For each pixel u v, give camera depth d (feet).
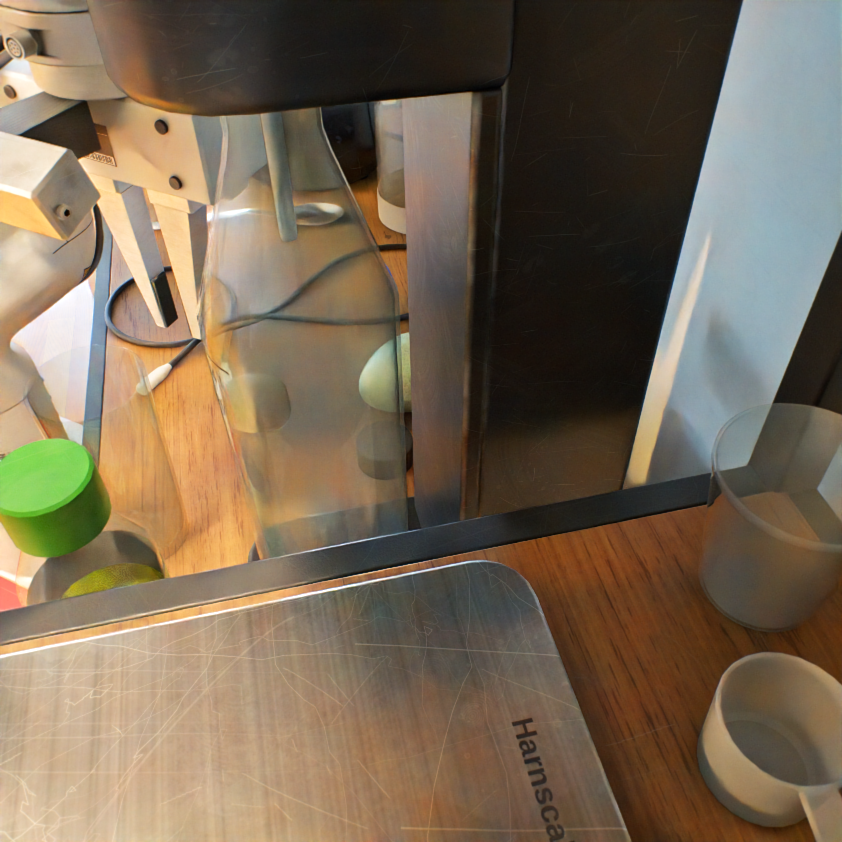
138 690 0.871
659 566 1.044
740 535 1.077
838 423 1.043
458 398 1.106
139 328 2.341
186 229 1.311
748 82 1.230
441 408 1.246
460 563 0.981
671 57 0.805
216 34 0.680
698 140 0.879
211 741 0.831
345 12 0.688
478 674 0.879
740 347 1.375
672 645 0.966
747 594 1.013
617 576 1.034
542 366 1.062
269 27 0.683
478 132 0.814
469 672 0.881
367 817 0.777
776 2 1.137
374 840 0.763
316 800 0.789
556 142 0.841
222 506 1.879
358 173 2.834
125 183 1.321
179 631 0.920
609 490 1.288
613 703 0.916
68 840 0.766
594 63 0.791
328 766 0.812
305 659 0.894
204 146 1.121
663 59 0.805
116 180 1.241
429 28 0.713
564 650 0.963
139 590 1.032
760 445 1.139
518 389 1.082
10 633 0.992
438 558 1.057
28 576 2.318
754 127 1.234
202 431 2.049
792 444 1.064
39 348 6.686
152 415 2.091
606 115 0.833
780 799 0.841
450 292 1.041
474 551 1.064
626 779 0.857
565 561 1.051
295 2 0.674
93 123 1.142
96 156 1.218
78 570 1.447
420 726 0.839
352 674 0.881
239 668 0.887
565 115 0.822
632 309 1.029
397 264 2.550
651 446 1.791
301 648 0.903
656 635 0.975
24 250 1.939
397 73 0.734
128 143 1.171
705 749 0.878
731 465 1.470
